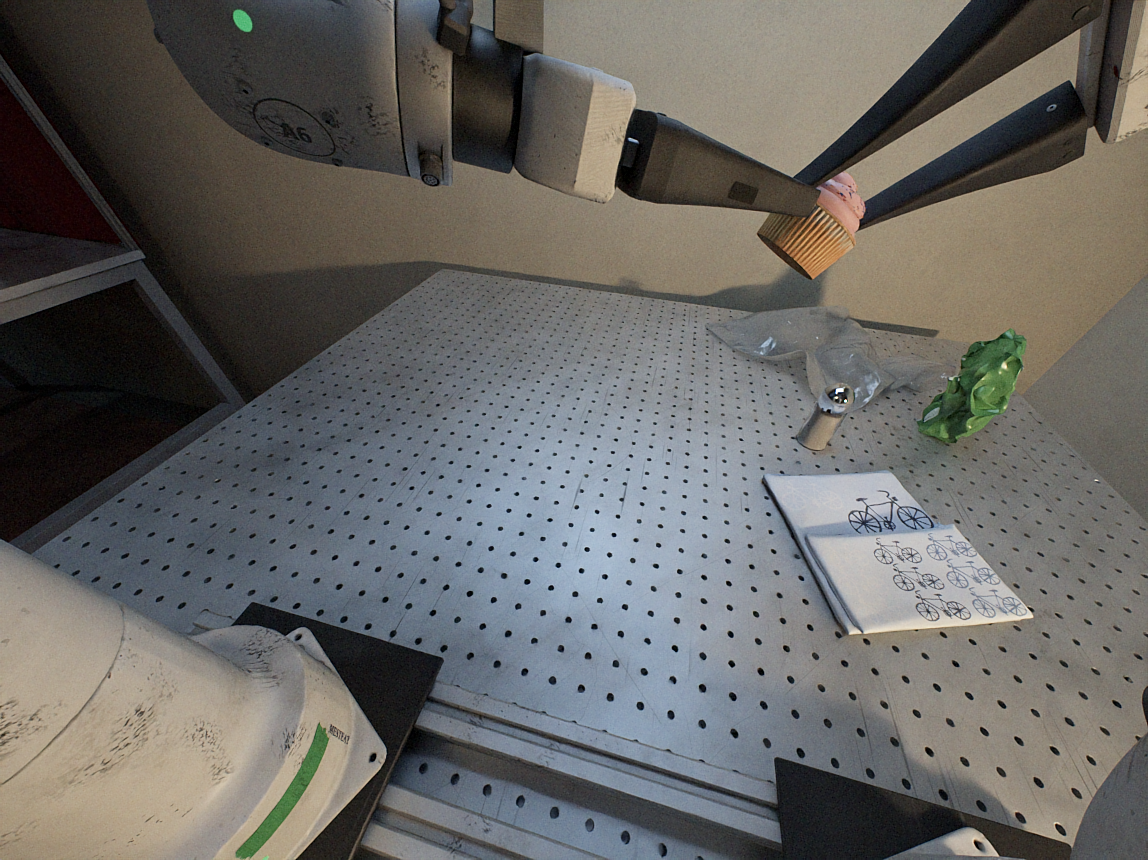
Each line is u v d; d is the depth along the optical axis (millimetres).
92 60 913
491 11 702
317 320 1295
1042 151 220
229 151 983
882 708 321
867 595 376
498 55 168
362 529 422
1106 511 488
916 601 373
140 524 415
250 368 1547
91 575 373
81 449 1595
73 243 1169
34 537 1070
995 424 612
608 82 153
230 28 134
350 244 1079
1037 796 285
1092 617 386
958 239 768
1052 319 821
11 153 1051
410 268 1086
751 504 471
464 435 537
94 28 868
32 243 1155
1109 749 308
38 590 123
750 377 674
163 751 159
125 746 146
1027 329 844
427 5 148
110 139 1035
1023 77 614
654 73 708
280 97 150
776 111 705
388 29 146
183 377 1695
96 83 946
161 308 1245
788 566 412
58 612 127
